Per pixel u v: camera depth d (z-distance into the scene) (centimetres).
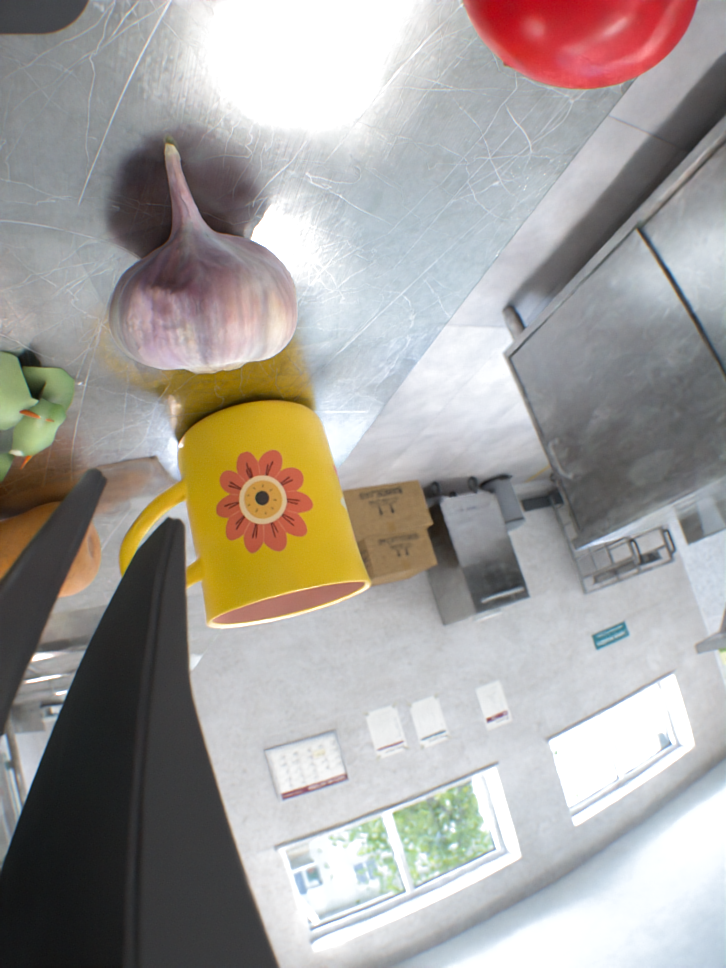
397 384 30.8
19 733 182.0
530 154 16.8
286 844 278.2
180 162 13.8
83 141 12.0
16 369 19.0
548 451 173.8
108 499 33.8
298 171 15.4
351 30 11.3
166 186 14.4
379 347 26.6
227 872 5.1
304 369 26.6
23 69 9.5
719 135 99.6
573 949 229.6
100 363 21.2
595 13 7.5
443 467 340.2
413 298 23.5
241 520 25.4
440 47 12.2
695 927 204.1
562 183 132.2
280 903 264.1
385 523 328.2
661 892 251.7
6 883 6.5
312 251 19.0
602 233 156.9
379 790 310.0
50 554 6.0
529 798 339.1
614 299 140.4
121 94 11.1
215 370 16.6
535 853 324.3
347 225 18.2
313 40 11.3
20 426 20.7
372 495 332.4
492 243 21.1
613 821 352.4
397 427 262.1
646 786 373.4
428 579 377.5
